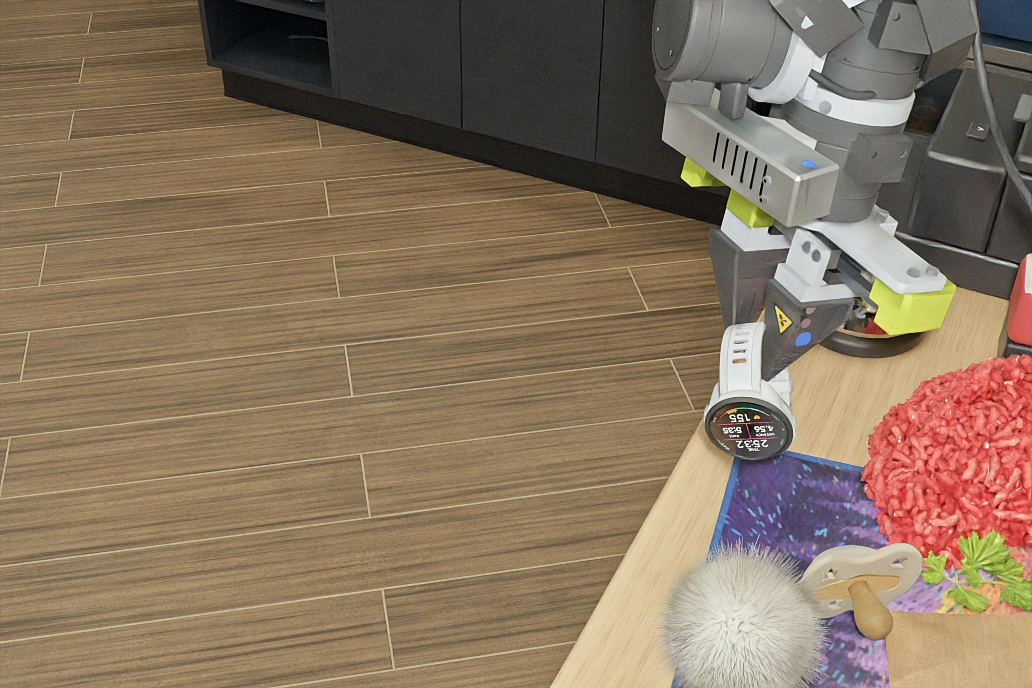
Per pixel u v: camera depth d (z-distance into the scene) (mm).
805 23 498
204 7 2953
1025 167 749
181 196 2774
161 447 2134
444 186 2818
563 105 2650
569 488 2068
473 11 2618
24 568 1916
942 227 797
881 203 843
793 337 587
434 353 2345
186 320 2417
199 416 2198
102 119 3053
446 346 2362
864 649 582
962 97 832
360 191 2798
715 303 2481
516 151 2840
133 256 2587
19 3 3605
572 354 2347
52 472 2083
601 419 2204
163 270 2548
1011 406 647
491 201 2770
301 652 1799
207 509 2021
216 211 2727
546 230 2680
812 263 571
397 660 1790
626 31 2482
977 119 808
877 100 540
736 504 655
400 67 2790
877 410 721
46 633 1819
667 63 533
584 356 2343
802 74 521
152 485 2062
